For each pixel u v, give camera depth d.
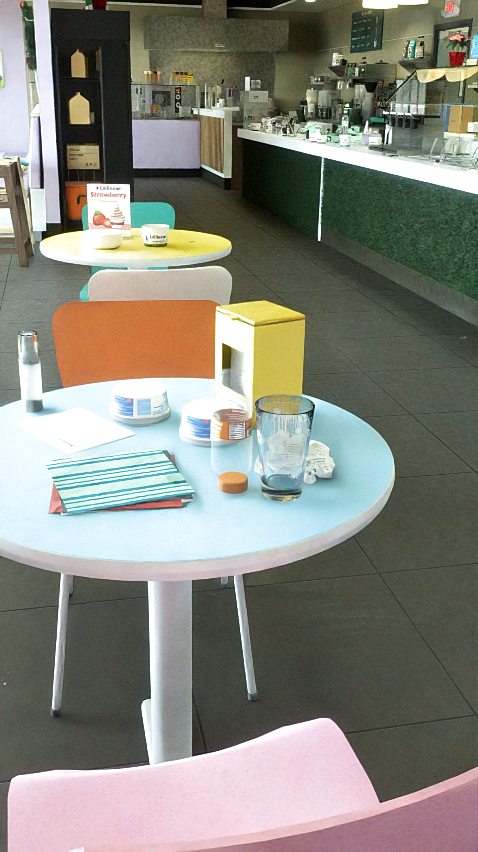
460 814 0.629
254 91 11.695
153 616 1.401
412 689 1.941
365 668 2.009
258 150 10.098
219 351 1.437
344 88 14.488
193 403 1.368
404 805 0.597
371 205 6.593
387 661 2.036
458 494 2.904
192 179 13.424
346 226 7.190
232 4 15.194
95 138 8.264
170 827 1.011
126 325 2.036
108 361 2.044
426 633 2.145
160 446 1.322
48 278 6.120
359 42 13.615
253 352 1.346
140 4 14.867
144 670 1.986
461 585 2.360
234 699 1.897
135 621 2.170
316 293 5.825
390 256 6.294
